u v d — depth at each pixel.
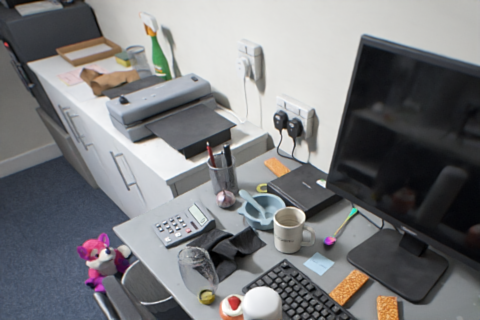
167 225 0.894
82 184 2.249
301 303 0.730
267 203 0.943
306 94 0.963
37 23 1.579
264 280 0.764
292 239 0.799
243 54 1.024
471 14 0.591
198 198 0.986
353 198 0.758
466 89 0.507
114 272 1.754
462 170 0.566
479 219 0.586
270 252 0.849
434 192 0.618
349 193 0.759
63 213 2.071
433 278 0.771
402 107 0.585
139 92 1.143
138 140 1.143
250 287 0.758
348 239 0.873
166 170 1.039
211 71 1.243
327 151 1.024
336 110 0.915
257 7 0.925
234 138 1.149
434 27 0.643
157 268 0.821
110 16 1.602
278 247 0.840
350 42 0.781
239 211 0.883
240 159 1.174
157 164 1.059
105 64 1.540
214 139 1.098
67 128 1.784
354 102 0.643
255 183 1.027
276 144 1.192
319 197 0.918
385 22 0.702
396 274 0.780
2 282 1.743
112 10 1.555
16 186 2.239
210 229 0.902
